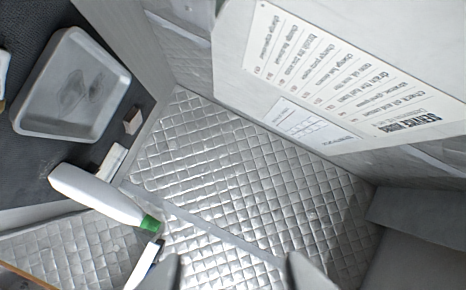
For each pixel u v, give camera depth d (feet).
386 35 1.230
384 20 1.157
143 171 4.089
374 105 1.850
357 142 2.717
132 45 2.431
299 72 1.927
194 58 2.866
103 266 3.921
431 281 3.064
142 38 2.538
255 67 2.202
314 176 4.219
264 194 4.150
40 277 3.862
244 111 3.706
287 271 0.424
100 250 3.942
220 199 4.108
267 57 1.947
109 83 2.335
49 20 1.475
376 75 1.526
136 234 3.851
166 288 0.378
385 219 3.637
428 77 1.353
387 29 1.195
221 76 2.826
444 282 2.920
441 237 2.706
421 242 3.450
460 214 2.635
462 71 1.214
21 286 7.466
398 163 2.871
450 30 1.052
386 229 4.185
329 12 1.267
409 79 1.421
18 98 1.495
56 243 3.919
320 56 1.619
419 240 3.494
